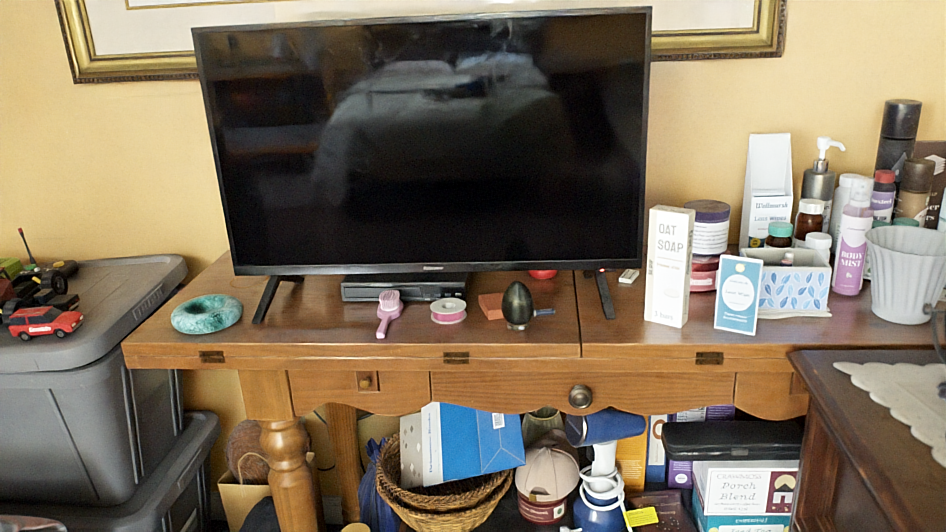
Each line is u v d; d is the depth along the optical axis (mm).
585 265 1243
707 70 1381
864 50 1342
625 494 1434
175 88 1488
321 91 1159
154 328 1230
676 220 1086
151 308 1395
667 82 1397
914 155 1361
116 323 1292
